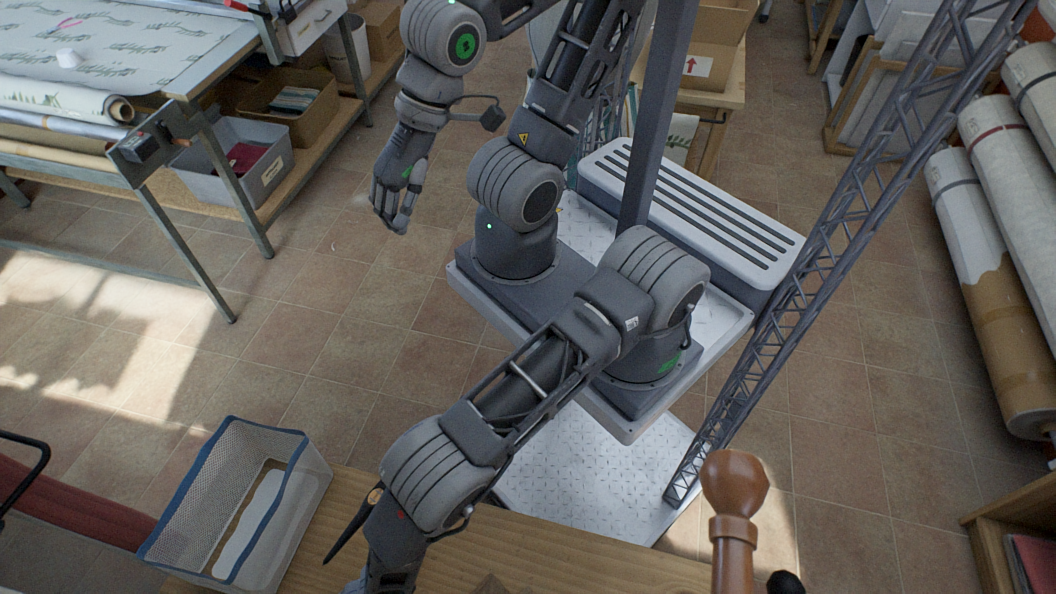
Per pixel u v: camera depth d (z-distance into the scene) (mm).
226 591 977
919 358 2212
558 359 636
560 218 1081
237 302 2383
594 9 739
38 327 2296
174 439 1983
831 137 3011
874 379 2149
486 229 905
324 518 1056
